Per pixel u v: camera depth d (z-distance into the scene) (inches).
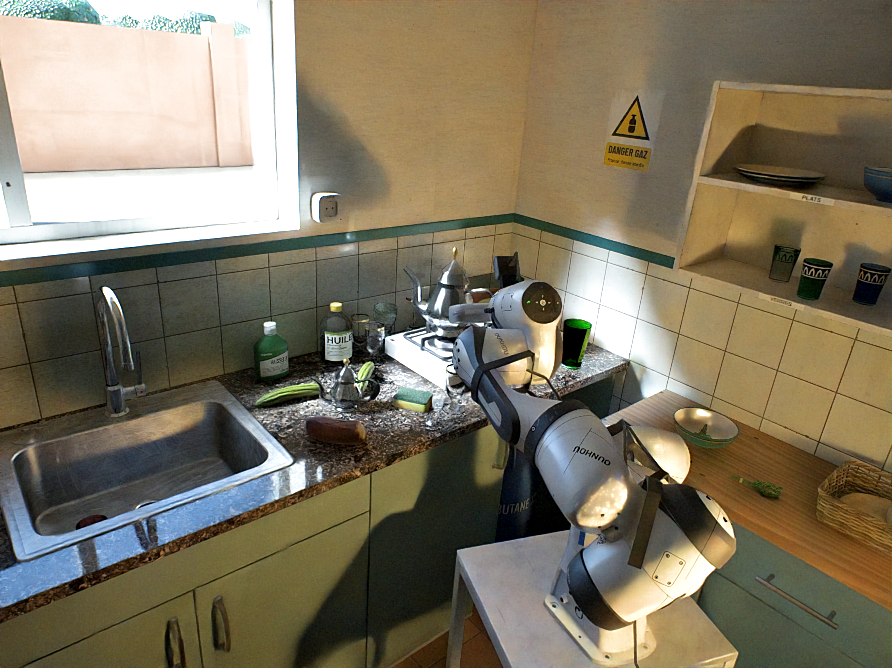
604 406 84.29
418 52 71.68
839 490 57.98
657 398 74.48
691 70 67.11
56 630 43.04
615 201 77.77
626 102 73.71
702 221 62.40
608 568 29.32
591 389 85.45
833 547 51.53
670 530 28.41
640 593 28.62
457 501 68.85
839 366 61.43
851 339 60.12
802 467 62.55
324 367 72.55
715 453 63.87
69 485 57.17
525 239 90.49
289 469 53.75
